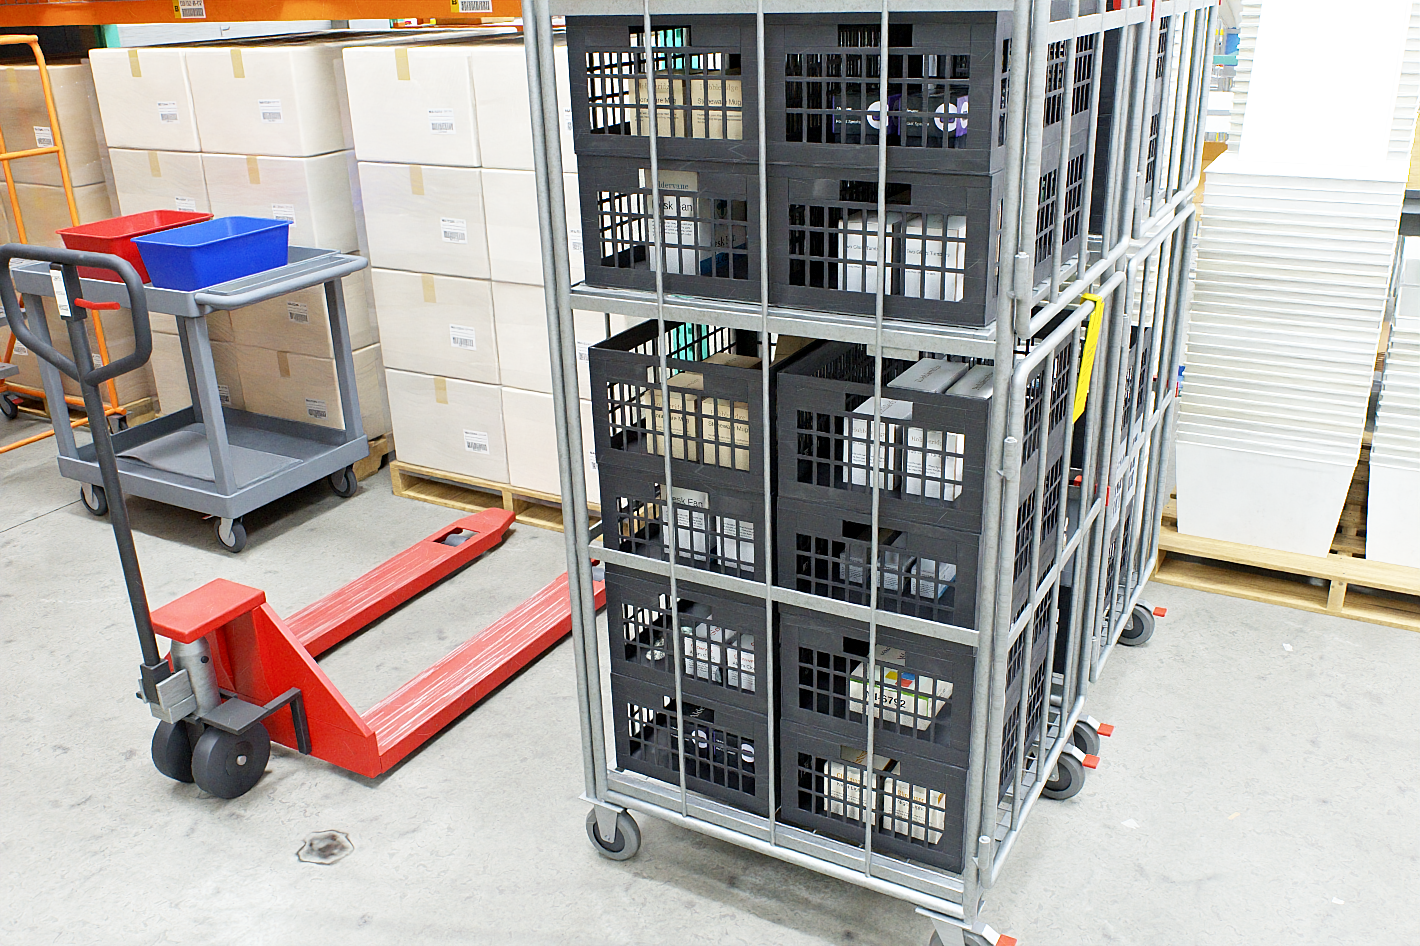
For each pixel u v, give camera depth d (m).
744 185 1.899
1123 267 2.331
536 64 1.950
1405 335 3.140
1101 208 2.353
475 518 3.965
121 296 3.697
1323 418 3.271
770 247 1.911
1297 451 3.333
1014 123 1.618
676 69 2.076
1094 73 1.854
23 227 4.779
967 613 1.960
